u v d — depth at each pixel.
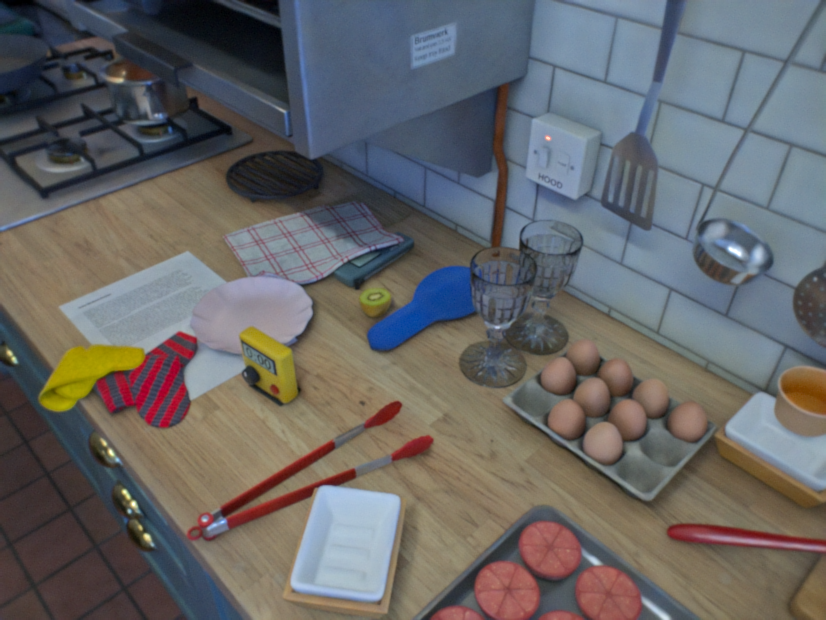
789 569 0.700
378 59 0.730
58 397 0.877
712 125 0.771
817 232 0.739
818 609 0.647
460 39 0.802
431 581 0.686
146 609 1.600
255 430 0.833
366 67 0.724
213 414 0.852
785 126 0.715
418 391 0.886
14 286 1.046
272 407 0.862
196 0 1.110
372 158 1.258
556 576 0.661
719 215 0.812
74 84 1.635
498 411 0.861
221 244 1.139
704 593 0.679
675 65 0.771
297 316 0.981
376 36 0.714
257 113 0.764
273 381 0.845
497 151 0.977
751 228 0.791
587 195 0.940
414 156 0.914
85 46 1.861
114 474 1.312
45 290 1.040
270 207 1.231
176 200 1.246
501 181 1.021
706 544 0.721
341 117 0.732
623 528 0.734
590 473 0.789
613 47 0.816
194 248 1.129
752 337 0.852
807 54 0.671
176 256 1.111
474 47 0.826
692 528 0.713
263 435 0.828
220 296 1.006
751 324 0.845
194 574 1.077
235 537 0.721
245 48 0.940
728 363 0.894
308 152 0.727
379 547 0.678
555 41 0.870
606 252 0.960
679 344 0.938
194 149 1.383
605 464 0.764
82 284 1.052
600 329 0.984
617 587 0.652
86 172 1.306
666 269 0.900
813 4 0.649
